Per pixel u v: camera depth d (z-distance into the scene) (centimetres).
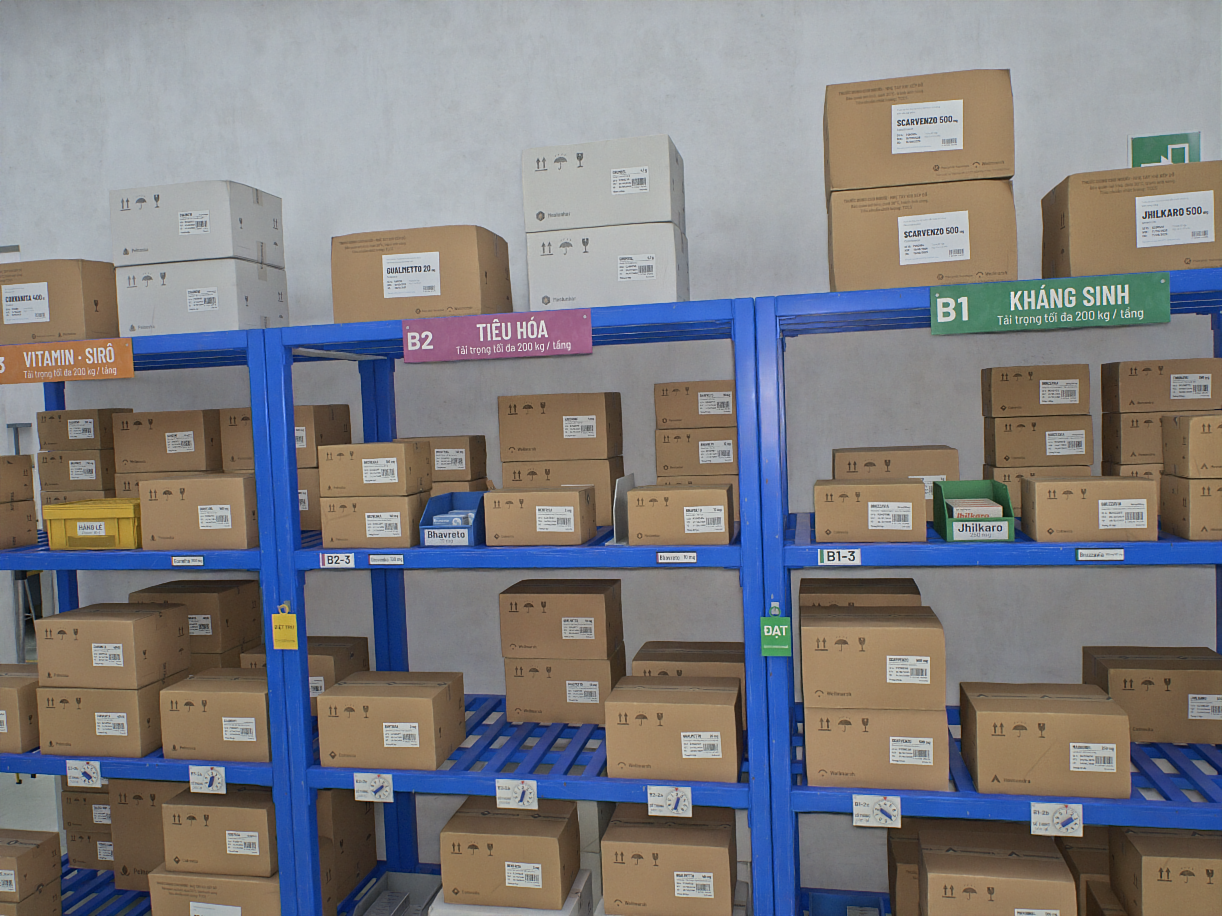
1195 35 269.3
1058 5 276.2
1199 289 205.5
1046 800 218.7
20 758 276.0
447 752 260.7
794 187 294.4
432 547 260.9
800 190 294.1
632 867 245.7
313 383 331.8
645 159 240.7
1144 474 254.9
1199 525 210.4
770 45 293.5
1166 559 209.9
